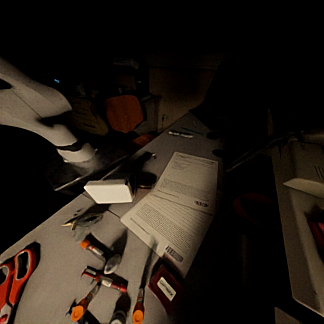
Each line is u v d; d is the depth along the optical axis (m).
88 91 1.370
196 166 0.457
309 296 0.091
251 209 0.323
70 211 0.315
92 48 1.222
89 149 0.579
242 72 0.641
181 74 1.034
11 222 0.911
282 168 0.183
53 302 0.199
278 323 0.097
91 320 0.186
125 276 0.225
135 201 0.342
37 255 0.245
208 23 0.733
